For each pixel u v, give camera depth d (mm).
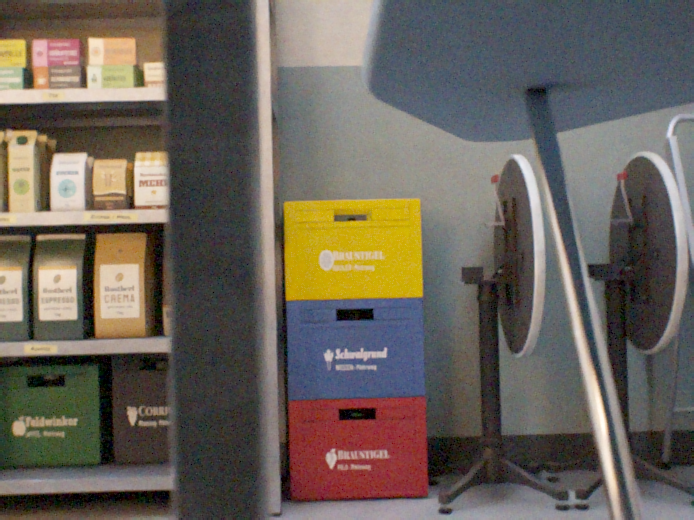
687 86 831
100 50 2572
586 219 3014
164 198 2577
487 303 2666
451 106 907
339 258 2675
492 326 2665
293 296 2669
